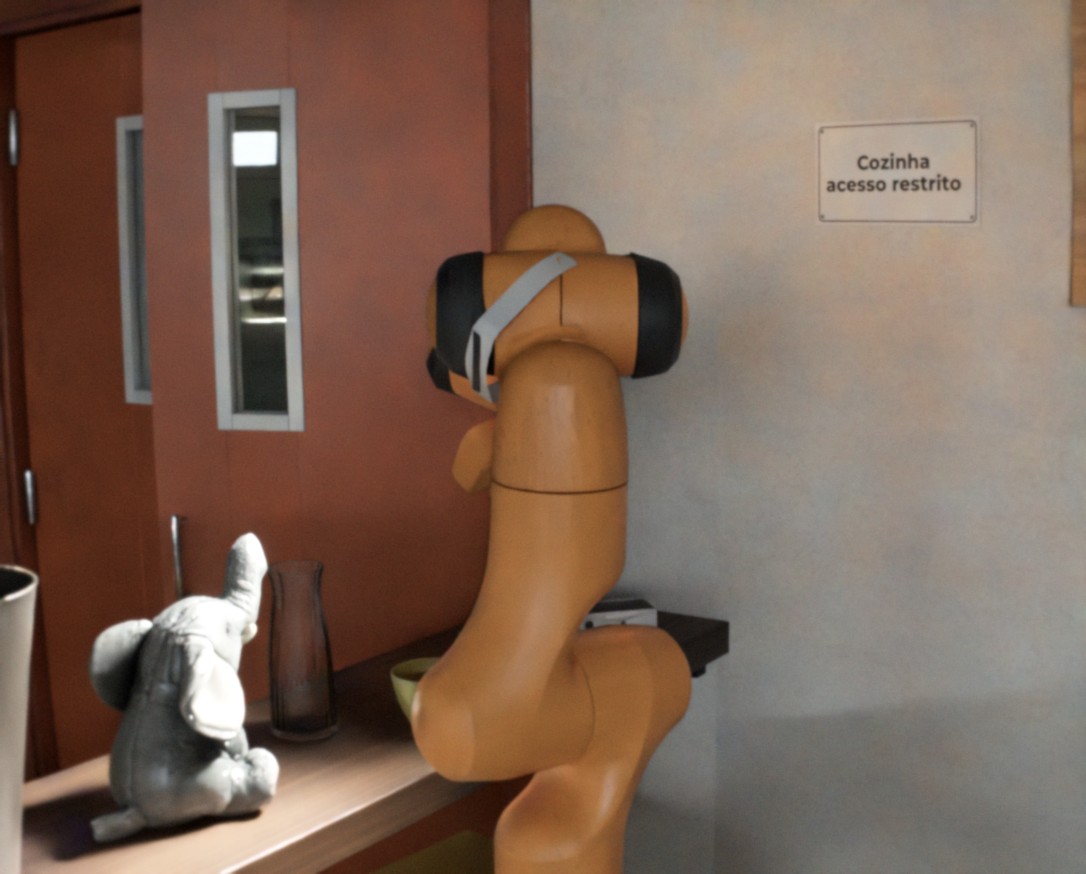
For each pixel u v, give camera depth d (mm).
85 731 3138
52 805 1428
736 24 1993
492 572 1145
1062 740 1731
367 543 2454
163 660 1387
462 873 1892
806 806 2056
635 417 2182
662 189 2105
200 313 2454
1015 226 1709
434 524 2425
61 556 3093
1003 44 1687
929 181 1788
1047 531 1722
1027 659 1760
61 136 2915
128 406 2892
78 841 1341
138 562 2941
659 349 1181
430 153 2332
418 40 2308
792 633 2044
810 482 1991
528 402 1104
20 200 3020
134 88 2768
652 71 2087
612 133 2139
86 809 1422
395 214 2359
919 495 1859
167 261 2453
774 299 2003
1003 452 1758
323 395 2430
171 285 2458
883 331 1873
